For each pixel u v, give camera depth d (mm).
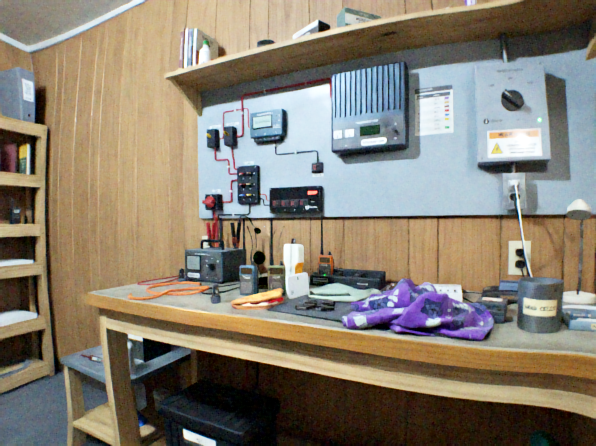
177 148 1763
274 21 1508
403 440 1304
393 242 1308
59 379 2215
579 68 1014
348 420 1400
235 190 1589
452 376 704
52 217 2304
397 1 1278
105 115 2017
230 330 899
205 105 1652
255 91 1530
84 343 2173
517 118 1026
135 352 1562
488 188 1149
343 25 1172
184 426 1283
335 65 1369
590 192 1012
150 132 1845
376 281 1195
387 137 1218
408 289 848
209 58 1461
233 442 1167
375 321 763
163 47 1802
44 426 1713
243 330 881
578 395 602
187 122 1731
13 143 2182
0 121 2012
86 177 2104
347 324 788
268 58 1324
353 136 1266
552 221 1084
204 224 1699
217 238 1653
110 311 1163
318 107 1404
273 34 1511
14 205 2329
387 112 1217
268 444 1328
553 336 681
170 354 1658
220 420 1232
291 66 1396
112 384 1186
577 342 633
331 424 1433
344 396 1406
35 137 2421
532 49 1068
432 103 1218
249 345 918
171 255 1797
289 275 1190
